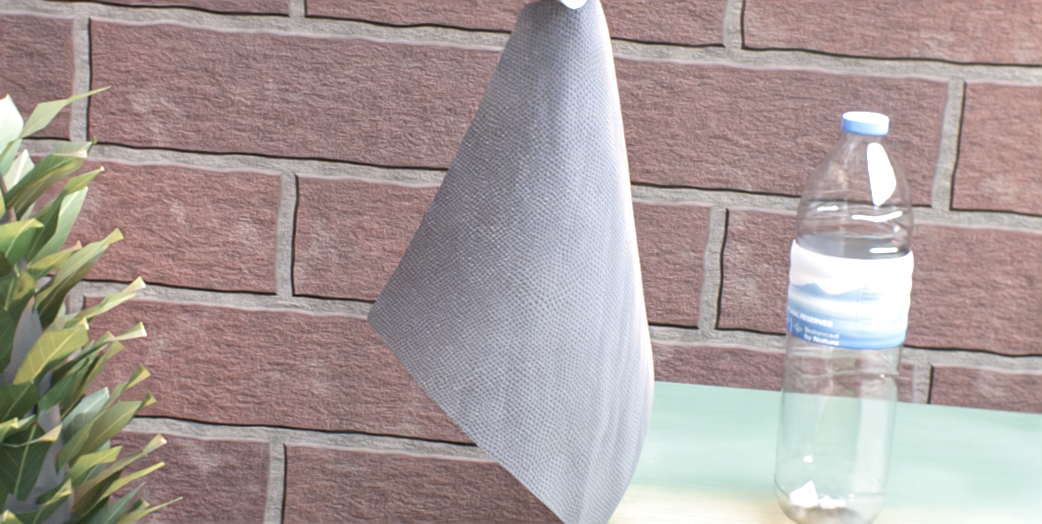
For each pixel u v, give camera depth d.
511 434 0.950
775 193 1.224
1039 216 1.213
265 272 1.261
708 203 1.228
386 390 1.270
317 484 1.286
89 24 1.240
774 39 1.205
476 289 0.960
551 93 0.948
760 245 1.231
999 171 1.209
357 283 1.258
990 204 1.214
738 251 1.233
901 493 1.069
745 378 1.248
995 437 1.158
